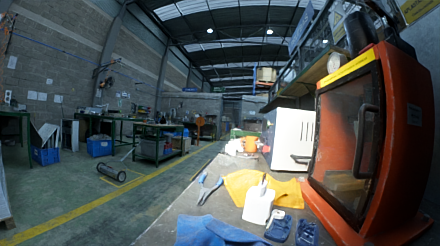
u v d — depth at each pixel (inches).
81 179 50.06
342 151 11.77
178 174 90.50
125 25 172.28
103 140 95.18
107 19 134.82
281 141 18.40
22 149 41.50
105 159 88.51
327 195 8.20
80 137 113.45
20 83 43.62
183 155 143.22
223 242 5.54
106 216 34.04
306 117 17.82
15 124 42.20
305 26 44.65
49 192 28.29
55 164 50.97
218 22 276.02
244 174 14.55
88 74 132.69
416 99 3.13
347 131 11.70
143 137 100.34
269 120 24.26
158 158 98.72
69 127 79.81
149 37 242.45
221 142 275.34
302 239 5.61
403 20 6.38
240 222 7.84
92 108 141.57
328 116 12.17
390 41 3.97
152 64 273.47
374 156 4.53
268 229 6.67
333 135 12.03
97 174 61.84
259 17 254.04
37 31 45.73
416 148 3.10
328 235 5.50
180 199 10.03
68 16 75.64
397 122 3.58
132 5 169.46
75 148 83.18
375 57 4.57
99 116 103.10
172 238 5.75
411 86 3.23
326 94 12.22
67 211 26.11
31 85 57.27
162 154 109.21
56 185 35.01
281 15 238.28
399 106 3.54
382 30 10.78
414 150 3.15
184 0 199.00
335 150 11.95
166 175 85.40
